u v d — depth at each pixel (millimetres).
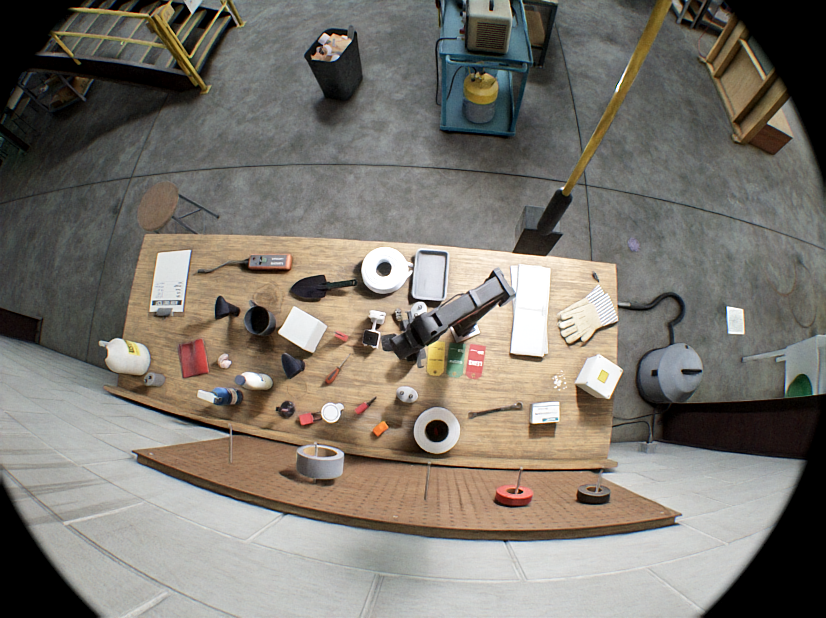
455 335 1433
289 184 2688
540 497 819
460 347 1431
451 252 1519
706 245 2310
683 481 901
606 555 479
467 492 869
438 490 876
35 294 2780
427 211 2542
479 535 607
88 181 3010
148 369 1520
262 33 3203
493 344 1424
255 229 2629
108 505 416
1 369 959
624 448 1798
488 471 1145
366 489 825
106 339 2558
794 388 1206
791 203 2297
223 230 2655
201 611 257
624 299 2291
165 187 2078
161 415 1353
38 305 2742
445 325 988
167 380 1500
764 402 1122
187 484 655
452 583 426
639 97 2658
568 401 1347
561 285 1451
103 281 2687
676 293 2259
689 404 1795
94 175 3015
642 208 2422
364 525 629
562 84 2727
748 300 2172
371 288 1483
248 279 1570
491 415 1365
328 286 1497
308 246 1578
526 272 1452
